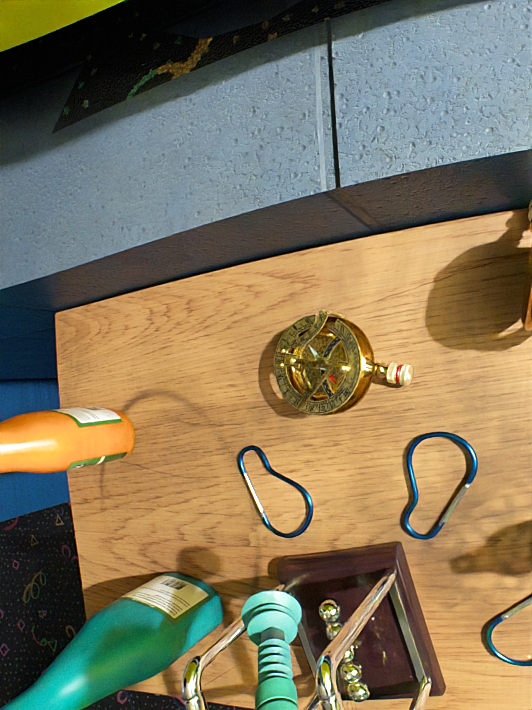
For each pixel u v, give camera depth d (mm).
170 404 388
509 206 331
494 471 324
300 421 358
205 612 341
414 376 340
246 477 361
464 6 251
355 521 344
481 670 317
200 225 283
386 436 342
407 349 342
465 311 334
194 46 296
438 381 336
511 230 329
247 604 210
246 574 364
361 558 325
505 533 320
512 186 292
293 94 273
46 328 519
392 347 344
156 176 295
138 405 397
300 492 355
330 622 300
